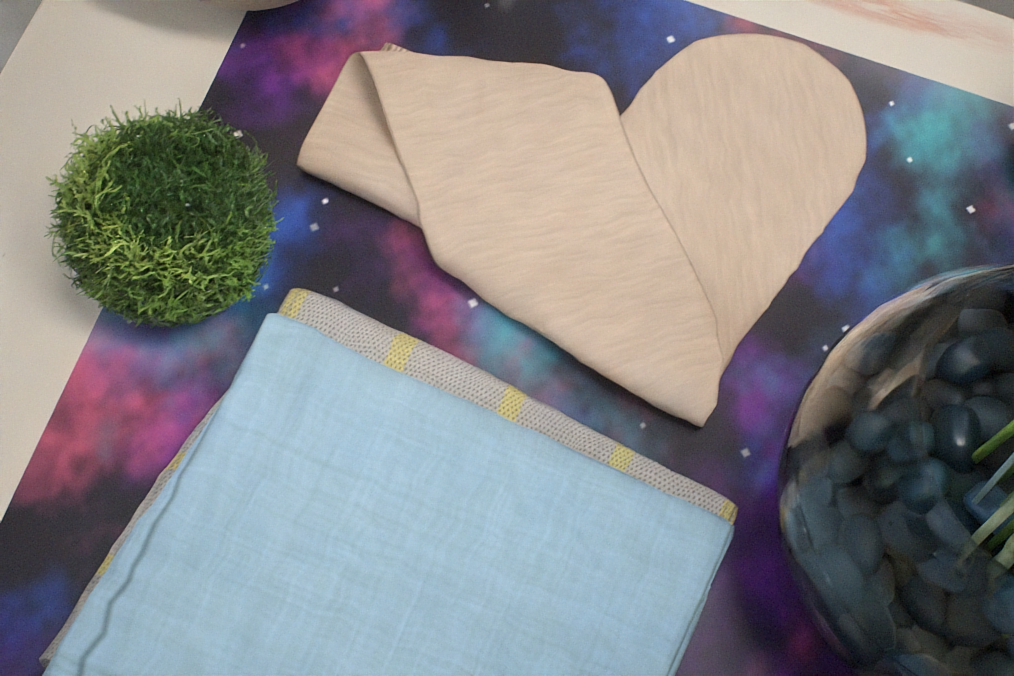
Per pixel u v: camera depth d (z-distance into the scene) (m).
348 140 0.486
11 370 0.451
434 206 0.478
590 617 0.420
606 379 0.472
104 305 0.451
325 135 0.487
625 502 0.432
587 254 0.482
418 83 0.492
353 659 0.407
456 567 0.422
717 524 0.432
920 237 0.510
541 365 0.472
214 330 0.463
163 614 0.405
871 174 0.519
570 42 0.528
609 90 0.510
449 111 0.492
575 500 0.431
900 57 0.545
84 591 0.415
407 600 0.416
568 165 0.498
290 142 0.496
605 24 0.533
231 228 0.431
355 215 0.487
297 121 0.500
